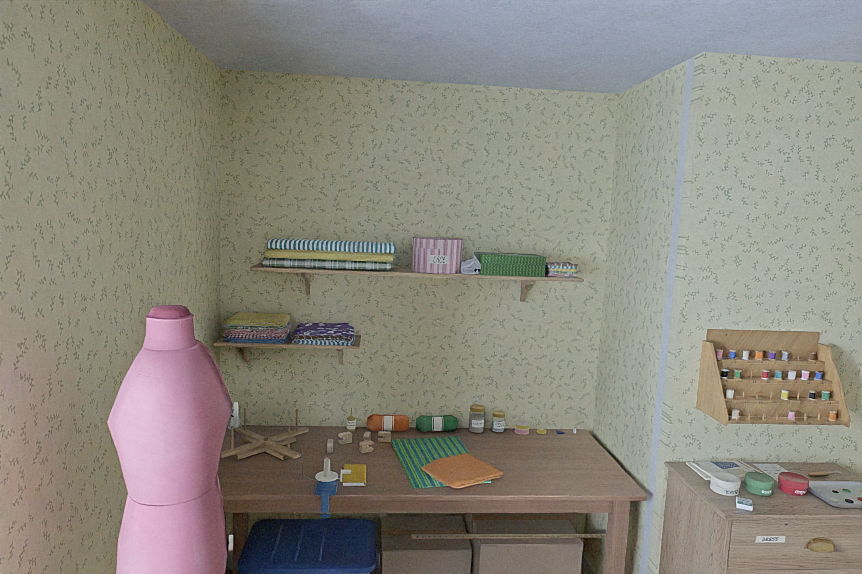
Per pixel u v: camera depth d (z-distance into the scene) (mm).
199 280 2548
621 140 2875
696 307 2272
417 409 3040
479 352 3029
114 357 1750
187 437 1245
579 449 2832
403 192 2898
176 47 2180
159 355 1272
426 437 2899
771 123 2207
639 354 2600
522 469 2579
